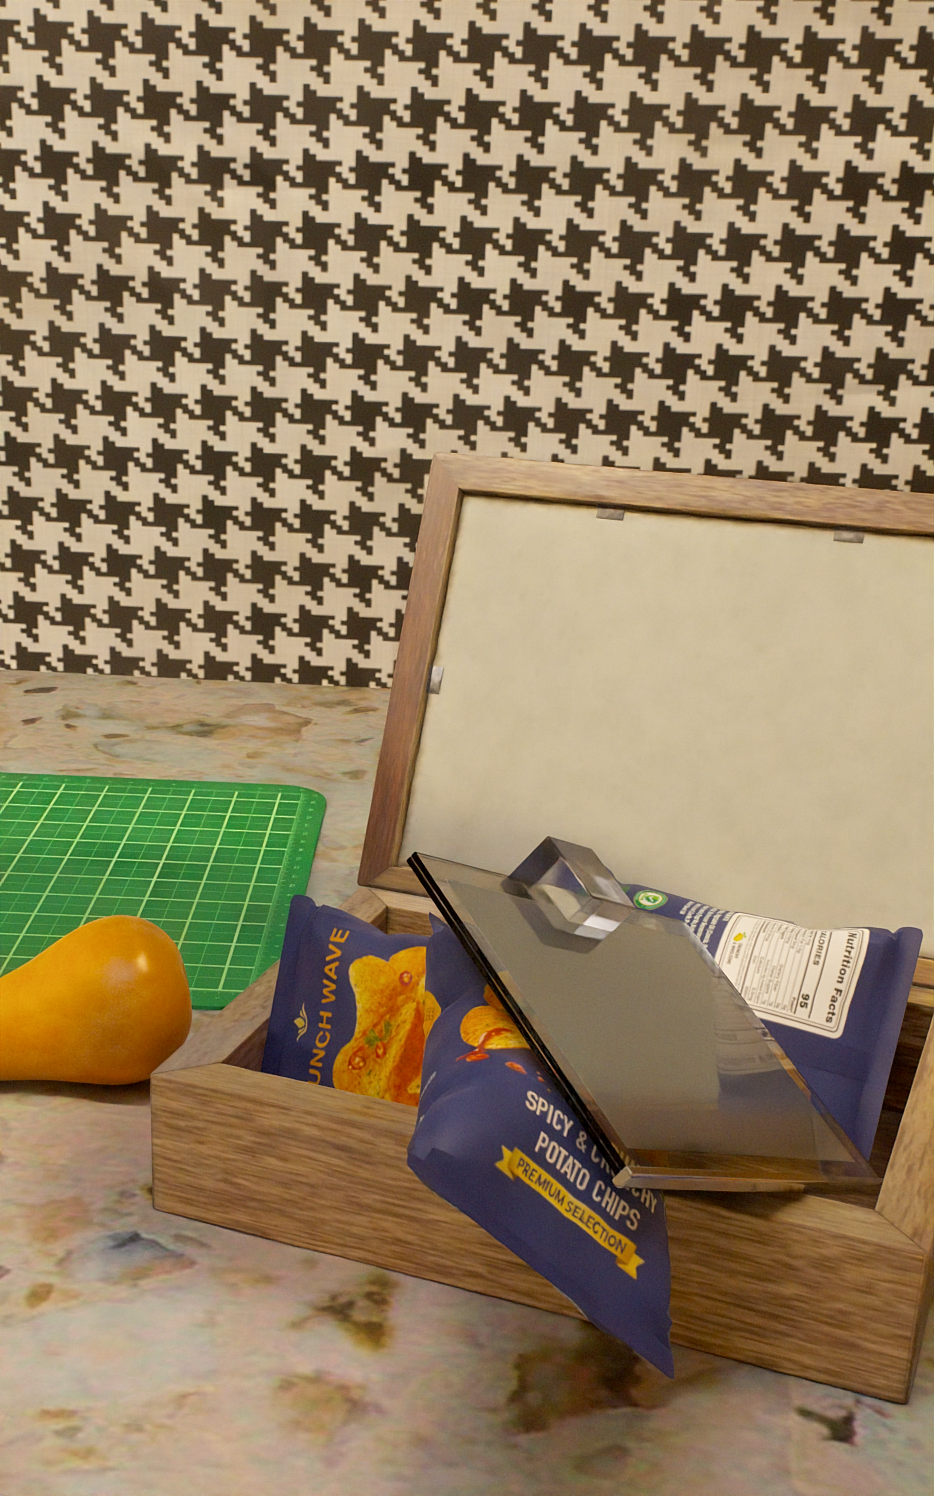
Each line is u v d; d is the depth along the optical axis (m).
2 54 1.171
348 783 1.110
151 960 0.728
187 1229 0.659
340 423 1.235
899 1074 0.732
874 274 1.176
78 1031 0.721
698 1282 0.592
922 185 1.155
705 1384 0.586
